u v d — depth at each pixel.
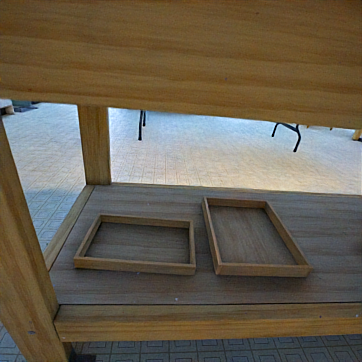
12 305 0.389
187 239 0.661
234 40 0.199
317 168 2.010
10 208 0.282
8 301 0.382
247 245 0.663
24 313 0.405
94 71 0.205
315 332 0.522
